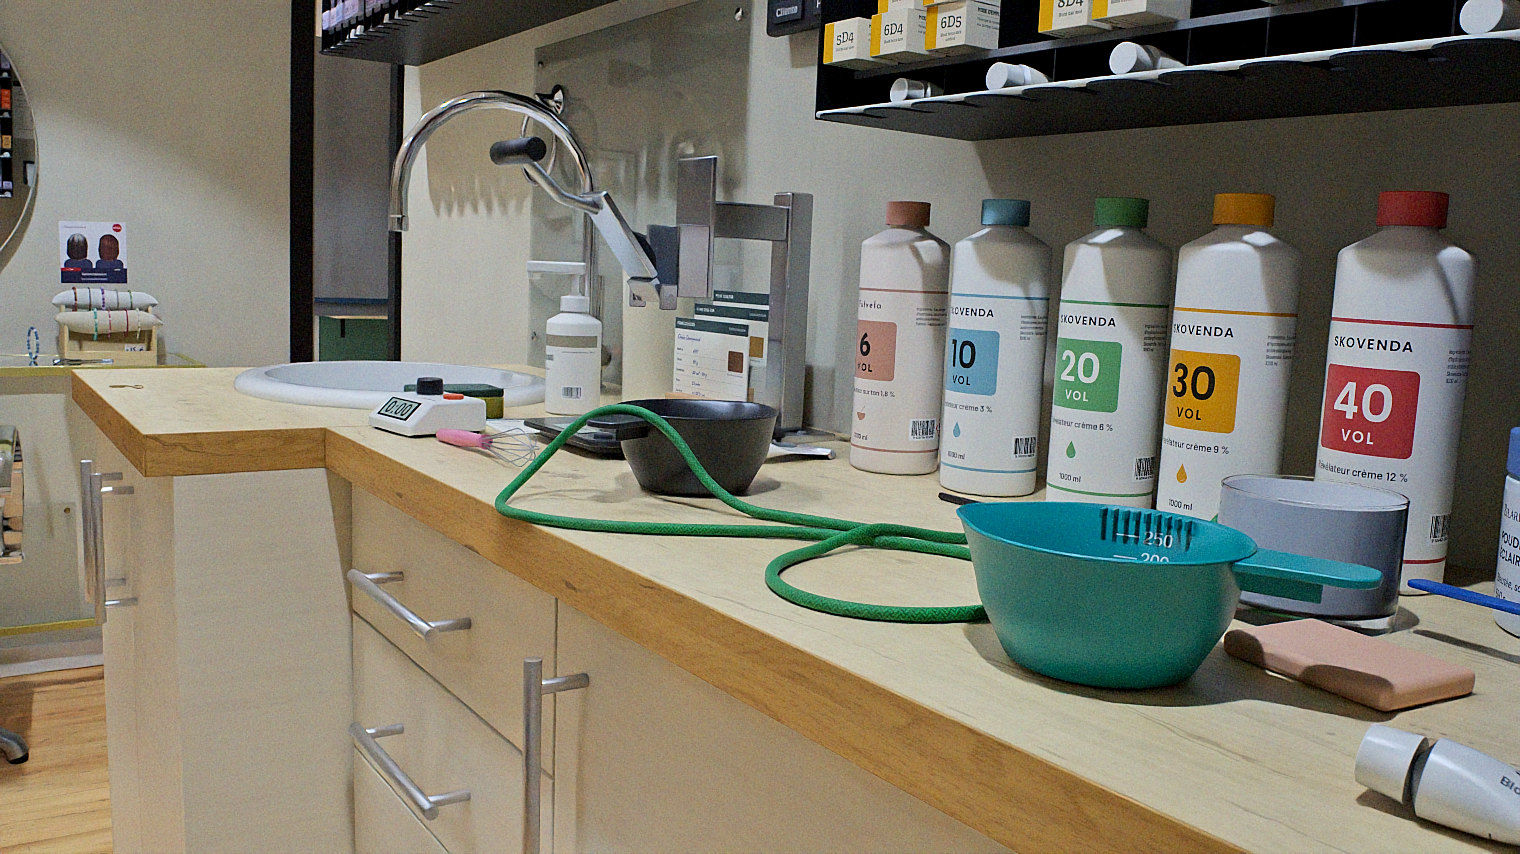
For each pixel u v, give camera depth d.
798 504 0.898
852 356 1.290
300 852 1.221
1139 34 0.801
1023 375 0.952
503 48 1.997
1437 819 0.386
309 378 1.641
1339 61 0.650
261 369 1.533
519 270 1.976
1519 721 0.492
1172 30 0.779
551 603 0.828
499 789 0.919
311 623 1.198
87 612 3.013
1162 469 0.814
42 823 2.187
